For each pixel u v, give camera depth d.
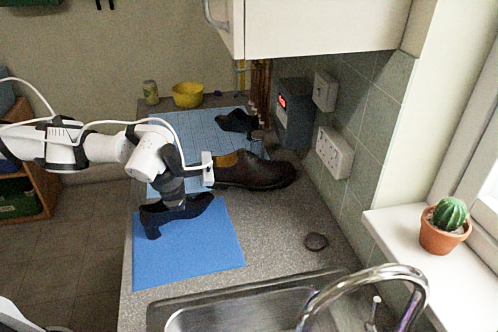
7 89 1.973
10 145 0.801
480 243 0.698
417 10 0.594
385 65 0.690
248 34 0.574
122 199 2.446
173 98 1.717
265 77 1.392
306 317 0.476
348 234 0.954
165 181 0.796
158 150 0.735
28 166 2.042
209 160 0.853
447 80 0.644
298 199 1.102
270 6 0.555
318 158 1.097
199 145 1.358
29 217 2.271
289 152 1.323
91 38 2.033
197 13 2.077
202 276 0.864
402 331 0.577
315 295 0.470
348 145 0.884
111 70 2.166
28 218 2.263
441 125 0.709
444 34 0.585
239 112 1.400
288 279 0.854
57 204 2.401
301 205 1.079
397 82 0.660
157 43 2.130
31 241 2.126
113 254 2.046
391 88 0.680
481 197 0.703
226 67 2.316
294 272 0.875
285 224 1.012
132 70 2.194
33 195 2.192
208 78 2.335
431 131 0.713
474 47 0.614
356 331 0.748
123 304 0.801
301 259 0.908
